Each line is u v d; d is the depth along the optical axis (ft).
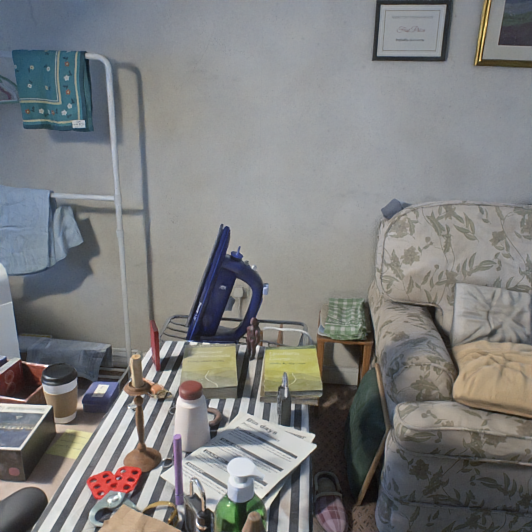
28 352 7.299
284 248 7.663
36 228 7.047
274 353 3.750
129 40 6.925
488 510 5.089
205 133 7.227
